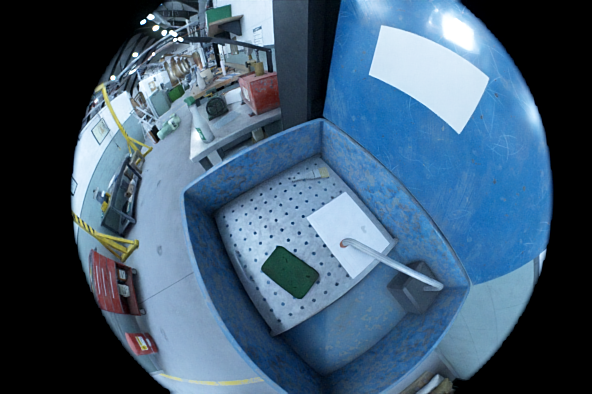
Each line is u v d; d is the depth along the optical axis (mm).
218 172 362
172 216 1162
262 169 475
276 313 309
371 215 465
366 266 382
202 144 558
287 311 314
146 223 1059
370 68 233
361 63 241
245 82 533
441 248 265
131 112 1257
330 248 411
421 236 324
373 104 290
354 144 403
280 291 344
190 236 256
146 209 1159
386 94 247
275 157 471
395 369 122
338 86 341
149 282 698
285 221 450
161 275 801
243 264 375
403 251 422
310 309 320
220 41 281
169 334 443
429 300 264
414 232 344
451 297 212
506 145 64
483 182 136
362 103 314
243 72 980
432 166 238
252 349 165
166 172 1493
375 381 113
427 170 253
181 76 8168
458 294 194
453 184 205
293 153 512
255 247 404
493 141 90
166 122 1823
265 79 519
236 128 606
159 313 544
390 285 373
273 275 357
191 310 712
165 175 1464
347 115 378
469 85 84
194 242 261
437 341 120
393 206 384
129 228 948
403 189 329
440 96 150
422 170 265
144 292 593
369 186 440
